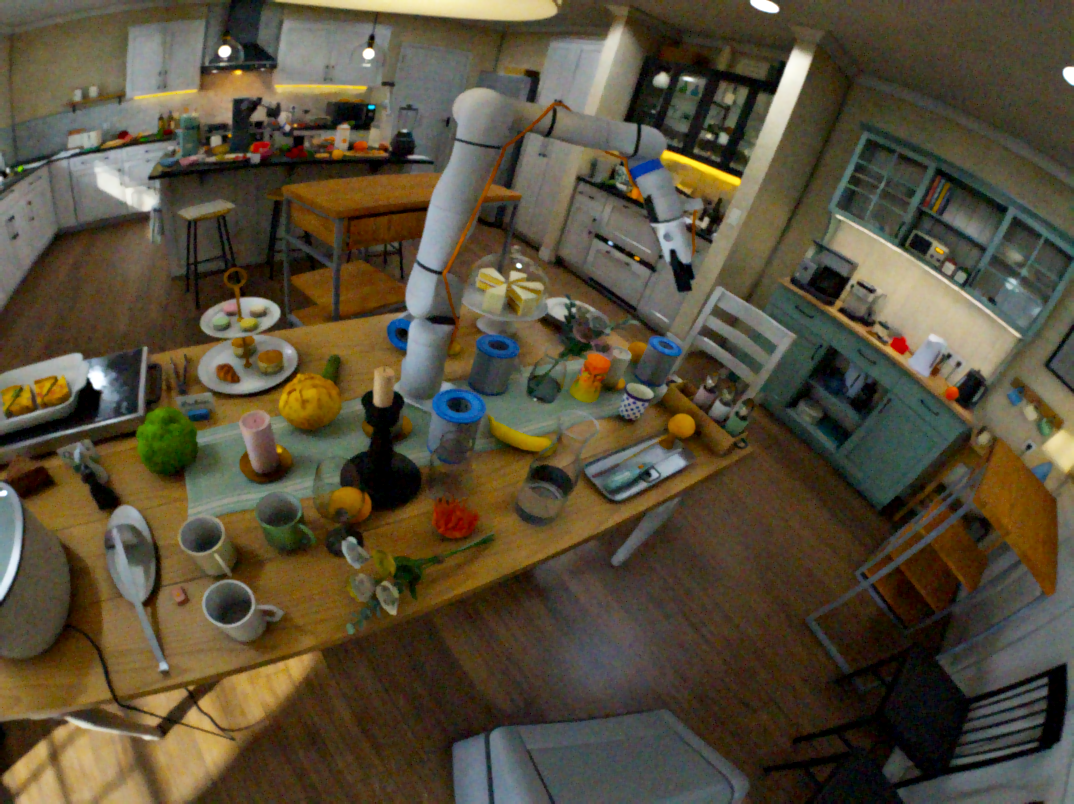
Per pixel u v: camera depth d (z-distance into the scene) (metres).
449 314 0.966
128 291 2.423
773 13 1.526
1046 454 1.392
